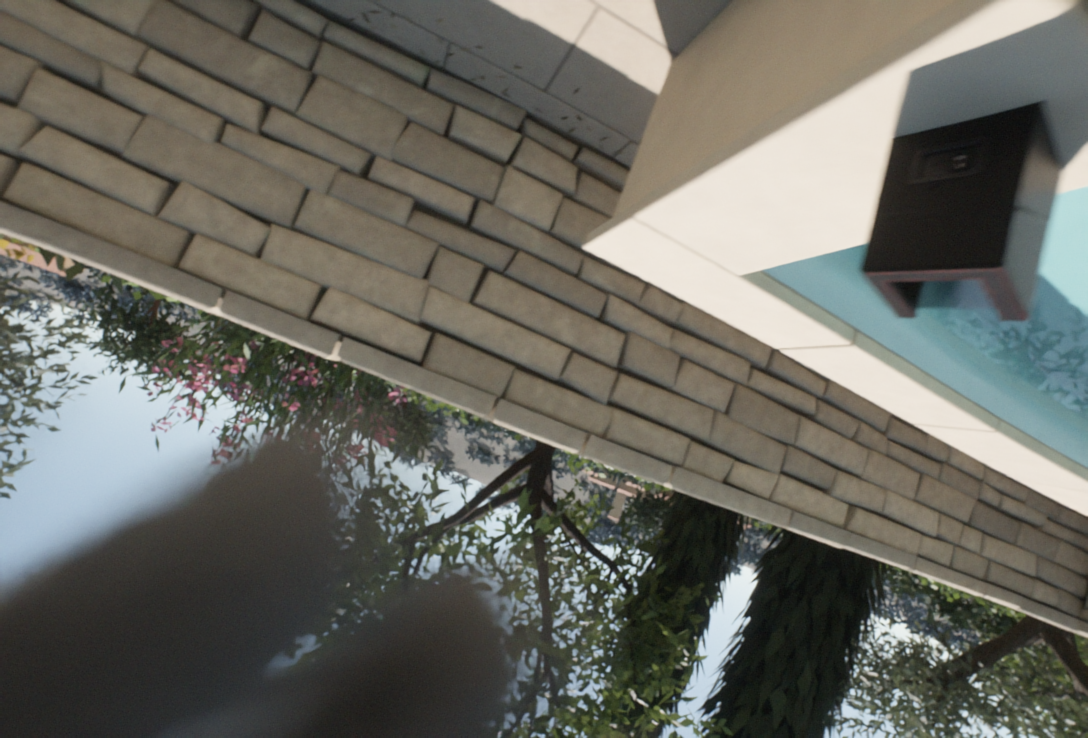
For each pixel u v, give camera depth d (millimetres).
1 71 1194
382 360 1464
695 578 6468
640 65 1244
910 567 2143
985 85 410
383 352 1465
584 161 1694
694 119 902
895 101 459
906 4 482
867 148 532
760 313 1132
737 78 796
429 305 1520
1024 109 412
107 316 35982
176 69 1298
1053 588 2511
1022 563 2423
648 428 1734
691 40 1106
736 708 5434
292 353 3510
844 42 556
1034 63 380
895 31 482
